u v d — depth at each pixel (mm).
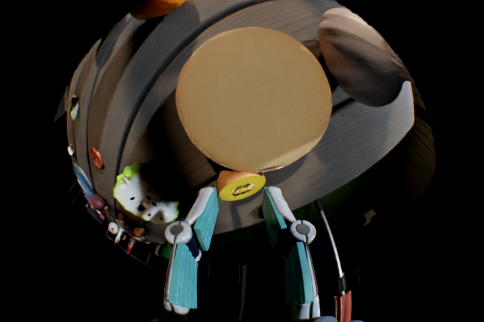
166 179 133
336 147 122
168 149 134
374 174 1046
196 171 156
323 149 126
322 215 868
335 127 107
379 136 97
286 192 176
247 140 91
